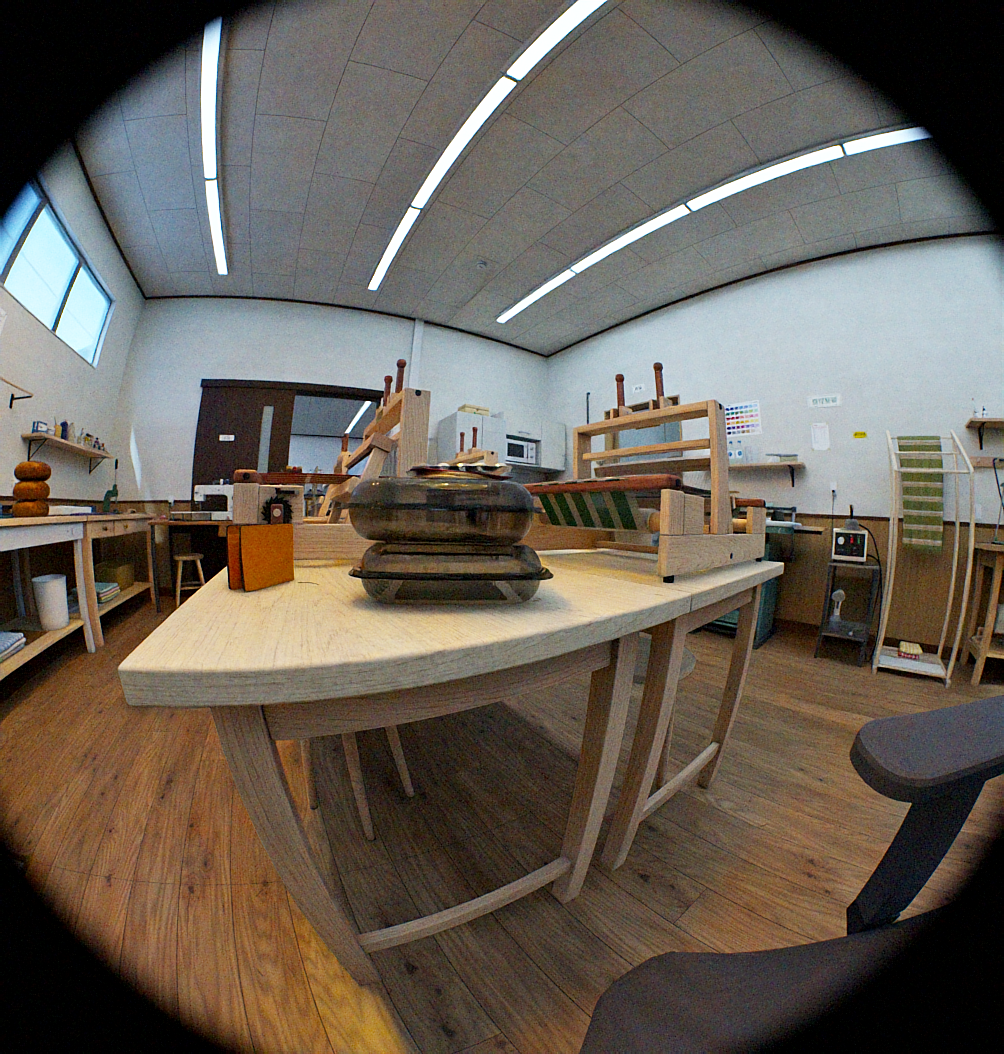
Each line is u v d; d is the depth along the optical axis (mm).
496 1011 210
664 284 2609
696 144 991
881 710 842
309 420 7811
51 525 769
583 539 960
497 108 967
